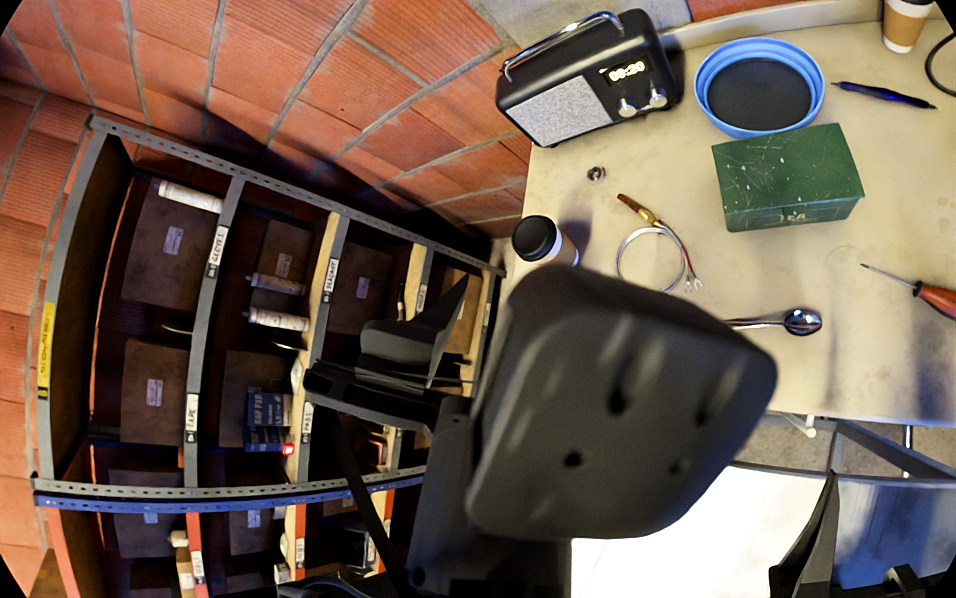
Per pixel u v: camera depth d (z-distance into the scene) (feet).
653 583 1.027
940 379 0.433
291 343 3.489
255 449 3.079
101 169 1.844
